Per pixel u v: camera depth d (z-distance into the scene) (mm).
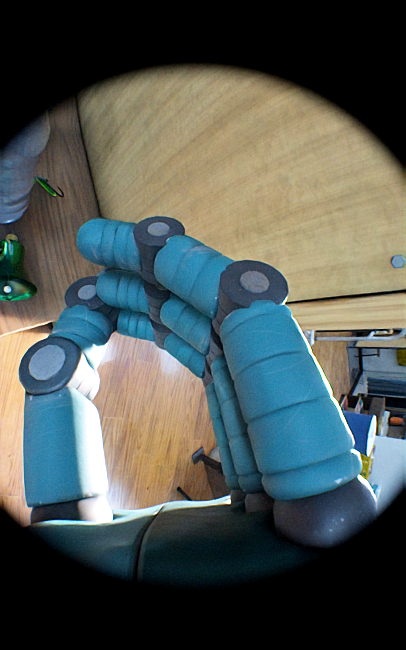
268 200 156
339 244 133
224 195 179
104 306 94
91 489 59
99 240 70
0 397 771
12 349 808
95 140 287
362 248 124
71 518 52
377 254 120
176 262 63
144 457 1169
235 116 150
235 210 176
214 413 87
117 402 1086
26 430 64
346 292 138
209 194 189
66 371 74
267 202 157
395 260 113
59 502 53
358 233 123
